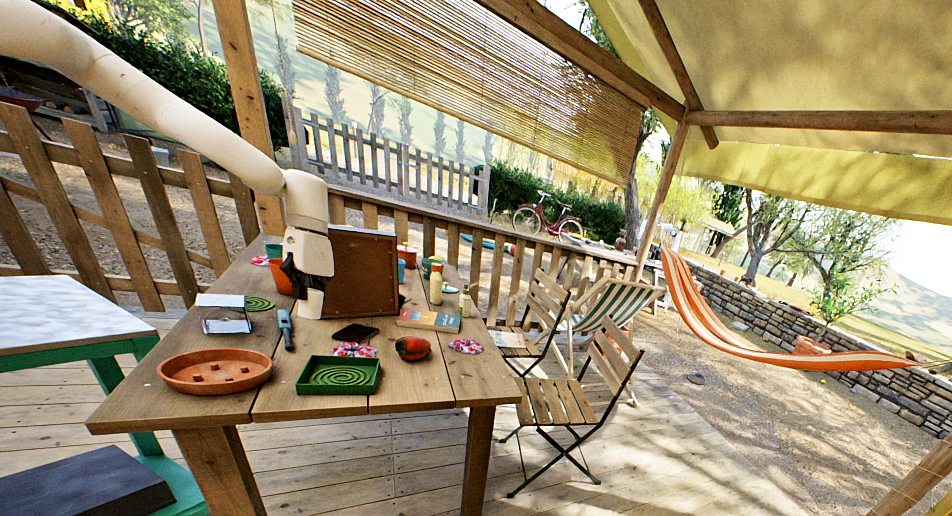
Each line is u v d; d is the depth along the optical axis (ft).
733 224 88.953
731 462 7.837
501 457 5.694
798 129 7.197
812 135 7.083
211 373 2.319
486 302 11.465
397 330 3.608
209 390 2.158
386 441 5.218
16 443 3.638
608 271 23.801
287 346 2.727
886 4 4.424
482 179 23.808
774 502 7.056
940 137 5.439
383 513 4.258
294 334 2.997
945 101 4.958
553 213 29.322
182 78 16.431
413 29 5.495
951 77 4.663
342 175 22.598
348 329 3.258
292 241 2.600
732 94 7.601
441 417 6.051
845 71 5.534
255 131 5.216
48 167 4.497
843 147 6.835
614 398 4.765
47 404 4.094
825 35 5.245
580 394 5.476
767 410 11.257
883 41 4.822
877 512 5.614
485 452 3.834
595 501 5.531
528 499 5.140
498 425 6.355
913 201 6.048
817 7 4.964
